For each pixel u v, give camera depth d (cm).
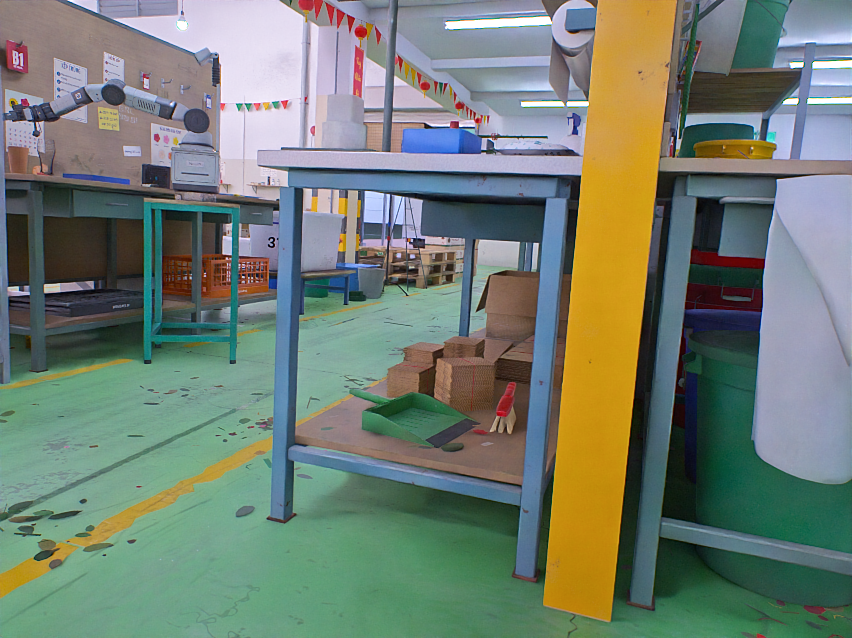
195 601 119.2
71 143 358.0
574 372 117.0
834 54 730.1
